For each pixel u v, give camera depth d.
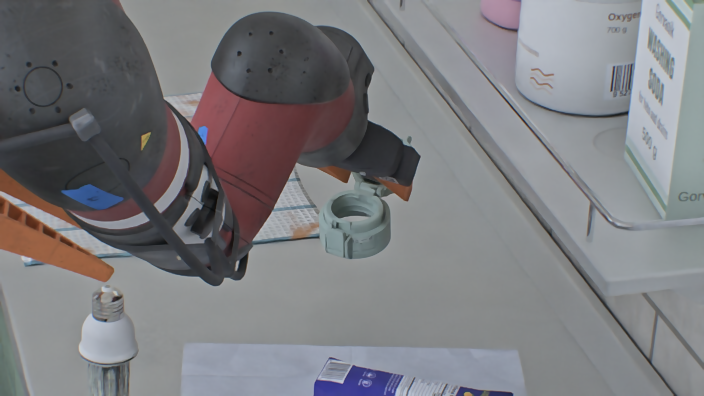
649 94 1.332
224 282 1.840
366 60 1.588
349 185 2.031
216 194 1.275
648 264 1.257
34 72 1.038
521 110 1.380
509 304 1.827
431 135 2.124
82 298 1.802
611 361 1.694
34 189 1.093
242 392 1.672
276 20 1.461
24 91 1.038
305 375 1.701
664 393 1.607
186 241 1.291
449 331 1.779
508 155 1.394
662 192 1.313
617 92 1.448
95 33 1.053
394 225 1.957
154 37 2.360
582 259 1.274
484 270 1.883
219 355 1.723
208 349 1.732
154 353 1.723
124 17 1.079
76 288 1.818
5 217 1.468
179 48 2.333
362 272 1.869
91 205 1.115
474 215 1.984
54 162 1.055
